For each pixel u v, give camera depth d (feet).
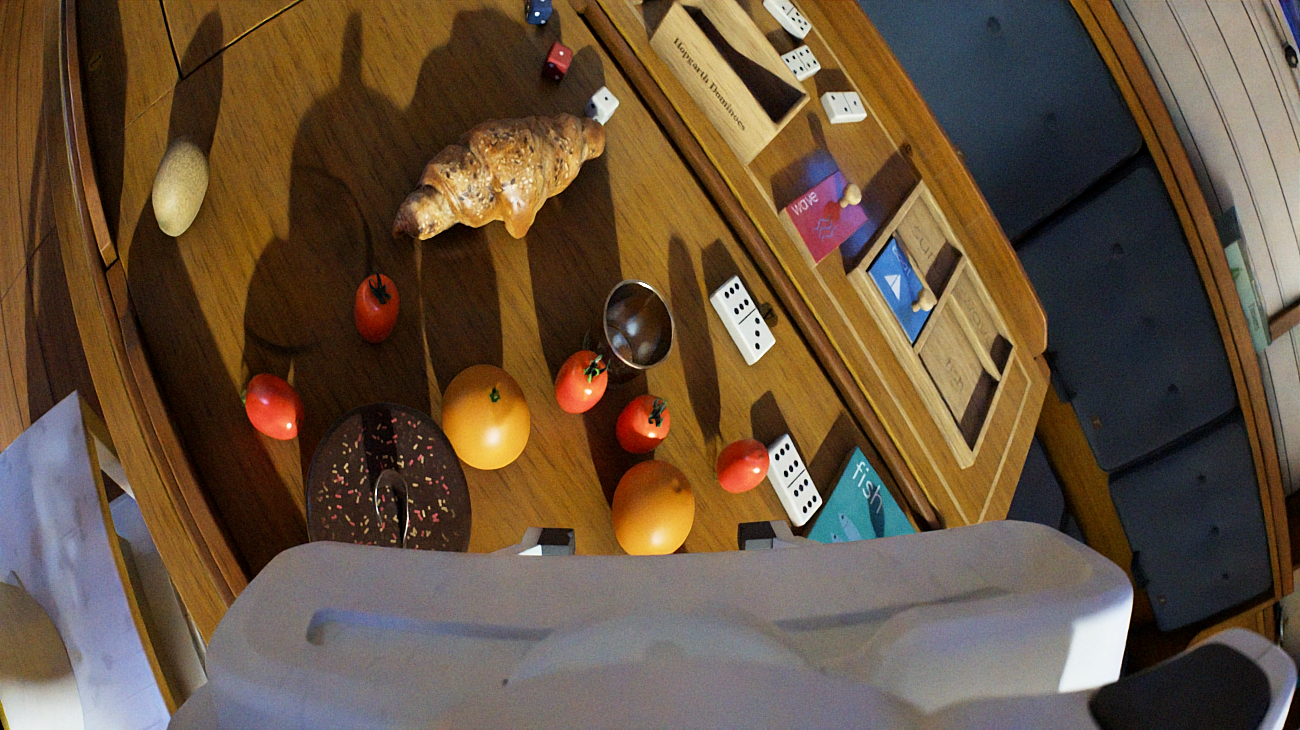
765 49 1.865
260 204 1.155
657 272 1.616
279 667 0.300
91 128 0.914
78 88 0.802
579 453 1.383
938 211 2.243
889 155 2.274
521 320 1.404
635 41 1.813
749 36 1.872
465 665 0.360
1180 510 3.487
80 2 0.893
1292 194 2.787
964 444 1.942
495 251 1.418
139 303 0.943
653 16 1.883
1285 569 2.839
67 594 0.998
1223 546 3.294
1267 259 3.146
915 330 1.962
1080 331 3.589
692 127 1.820
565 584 0.457
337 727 0.278
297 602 0.383
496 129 1.338
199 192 1.001
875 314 1.944
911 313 1.976
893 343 1.948
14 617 0.635
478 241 1.403
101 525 1.163
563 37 1.688
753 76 1.938
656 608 0.318
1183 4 2.944
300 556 0.455
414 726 0.286
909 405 1.935
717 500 1.514
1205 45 2.946
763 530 0.653
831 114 2.130
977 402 2.094
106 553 1.151
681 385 1.557
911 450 1.885
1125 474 3.749
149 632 1.689
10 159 1.988
